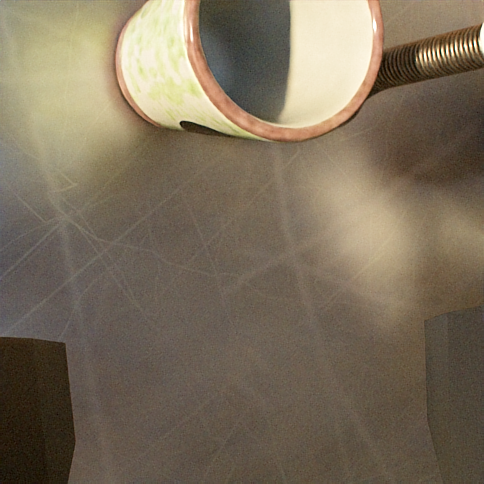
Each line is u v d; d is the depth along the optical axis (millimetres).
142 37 287
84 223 308
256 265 330
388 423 348
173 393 318
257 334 330
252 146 330
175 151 319
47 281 304
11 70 300
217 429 324
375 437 346
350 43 282
